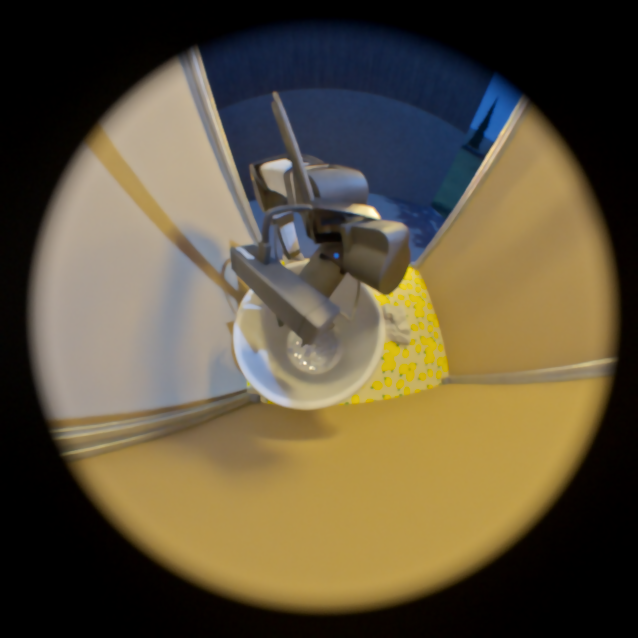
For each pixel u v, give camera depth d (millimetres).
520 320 147
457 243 351
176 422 113
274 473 93
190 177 123
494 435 60
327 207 91
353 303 311
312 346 474
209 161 144
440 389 351
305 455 137
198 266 220
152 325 119
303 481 85
